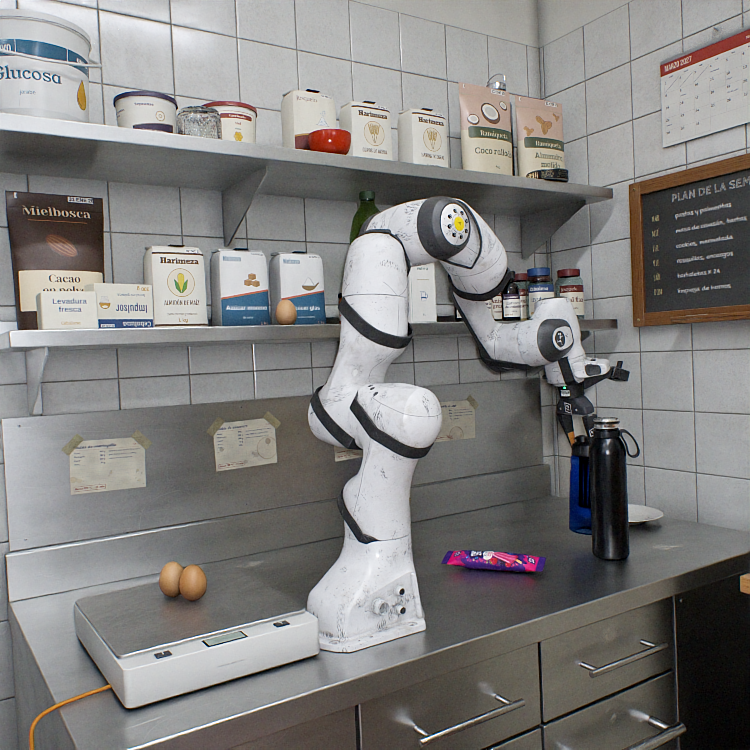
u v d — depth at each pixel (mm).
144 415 1540
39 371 1283
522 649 1207
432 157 1722
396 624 1155
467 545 1645
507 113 1896
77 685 1013
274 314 1603
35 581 1410
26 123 1166
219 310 1496
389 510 1165
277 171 1481
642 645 1371
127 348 1525
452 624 1176
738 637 1538
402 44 1896
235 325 1496
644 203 1872
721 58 1683
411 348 1914
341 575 1156
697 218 1751
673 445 1853
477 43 2032
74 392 1470
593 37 1991
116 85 1513
